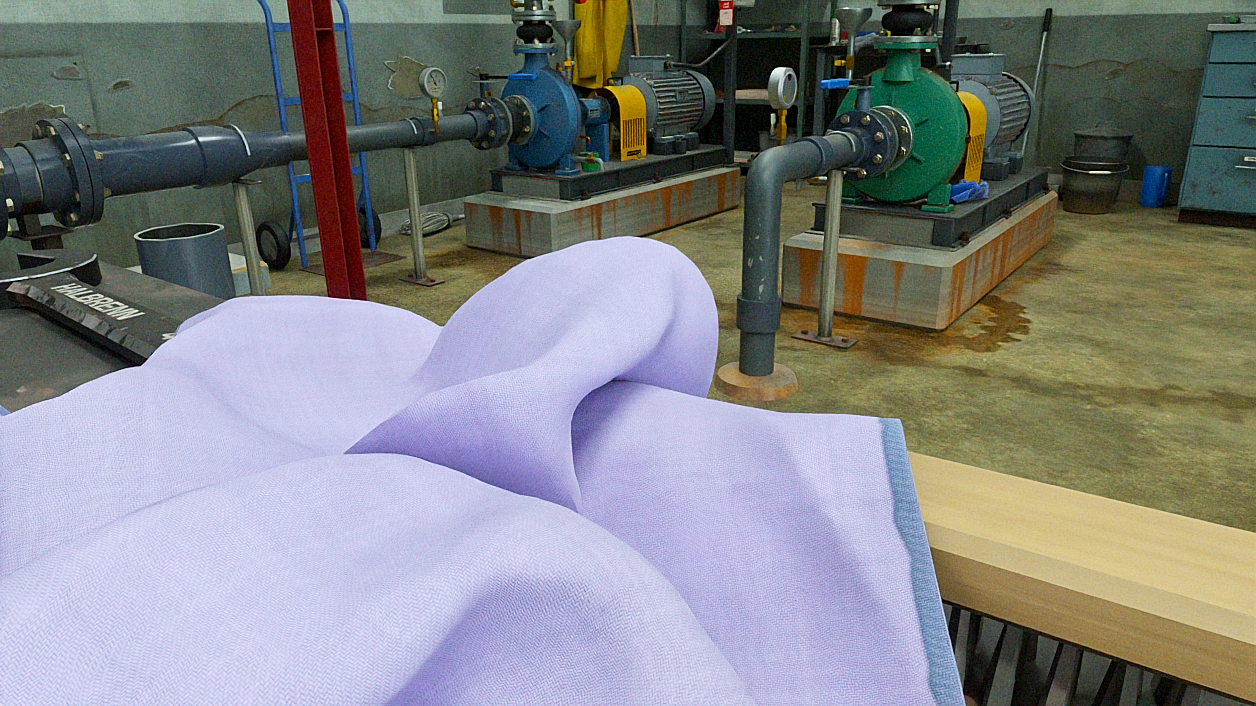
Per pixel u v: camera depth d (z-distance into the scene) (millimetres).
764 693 157
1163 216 4128
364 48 3716
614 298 196
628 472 185
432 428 167
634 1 5139
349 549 131
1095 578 137
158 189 2340
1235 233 3750
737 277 3182
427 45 3983
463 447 172
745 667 161
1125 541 146
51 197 2096
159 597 113
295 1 2257
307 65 2313
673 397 201
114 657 107
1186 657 131
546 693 124
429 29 3974
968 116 3104
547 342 187
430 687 122
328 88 2444
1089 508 156
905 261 2516
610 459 188
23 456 149
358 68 3712
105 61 2907
